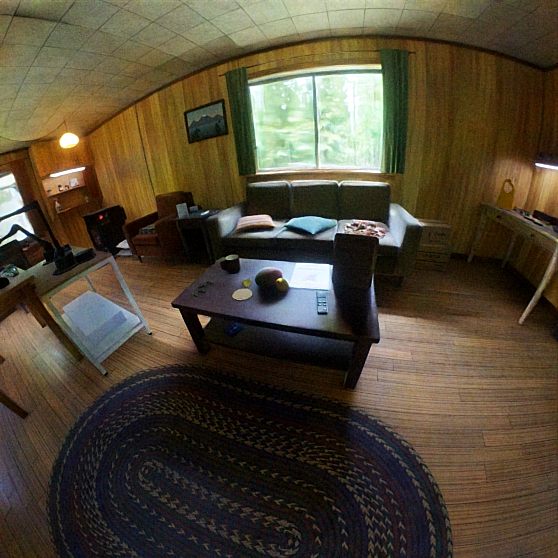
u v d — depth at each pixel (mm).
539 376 665
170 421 842
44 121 1422
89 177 2934
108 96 1638
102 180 3085
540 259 1180
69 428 727
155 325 1482
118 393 958
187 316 1041
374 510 468
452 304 1363
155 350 1260
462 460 522
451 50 905
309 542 409
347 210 1905
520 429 506
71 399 885
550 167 898
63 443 642
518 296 1285
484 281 1559
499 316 1150
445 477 493
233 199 2571
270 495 569
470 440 577
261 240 1752
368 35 1100
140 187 2914
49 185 2354
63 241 2830
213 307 938
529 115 872
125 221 3469
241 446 747
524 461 385
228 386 1017
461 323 1181
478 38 650
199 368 1125
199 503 536
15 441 550
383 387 920
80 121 1957
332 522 461
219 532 447
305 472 636
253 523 480
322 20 971
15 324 1540
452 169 1551
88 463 594
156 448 719
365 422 780
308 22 1010
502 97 931
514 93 841
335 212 1978
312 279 1065
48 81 832
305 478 616
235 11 834
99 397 921
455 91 1127
